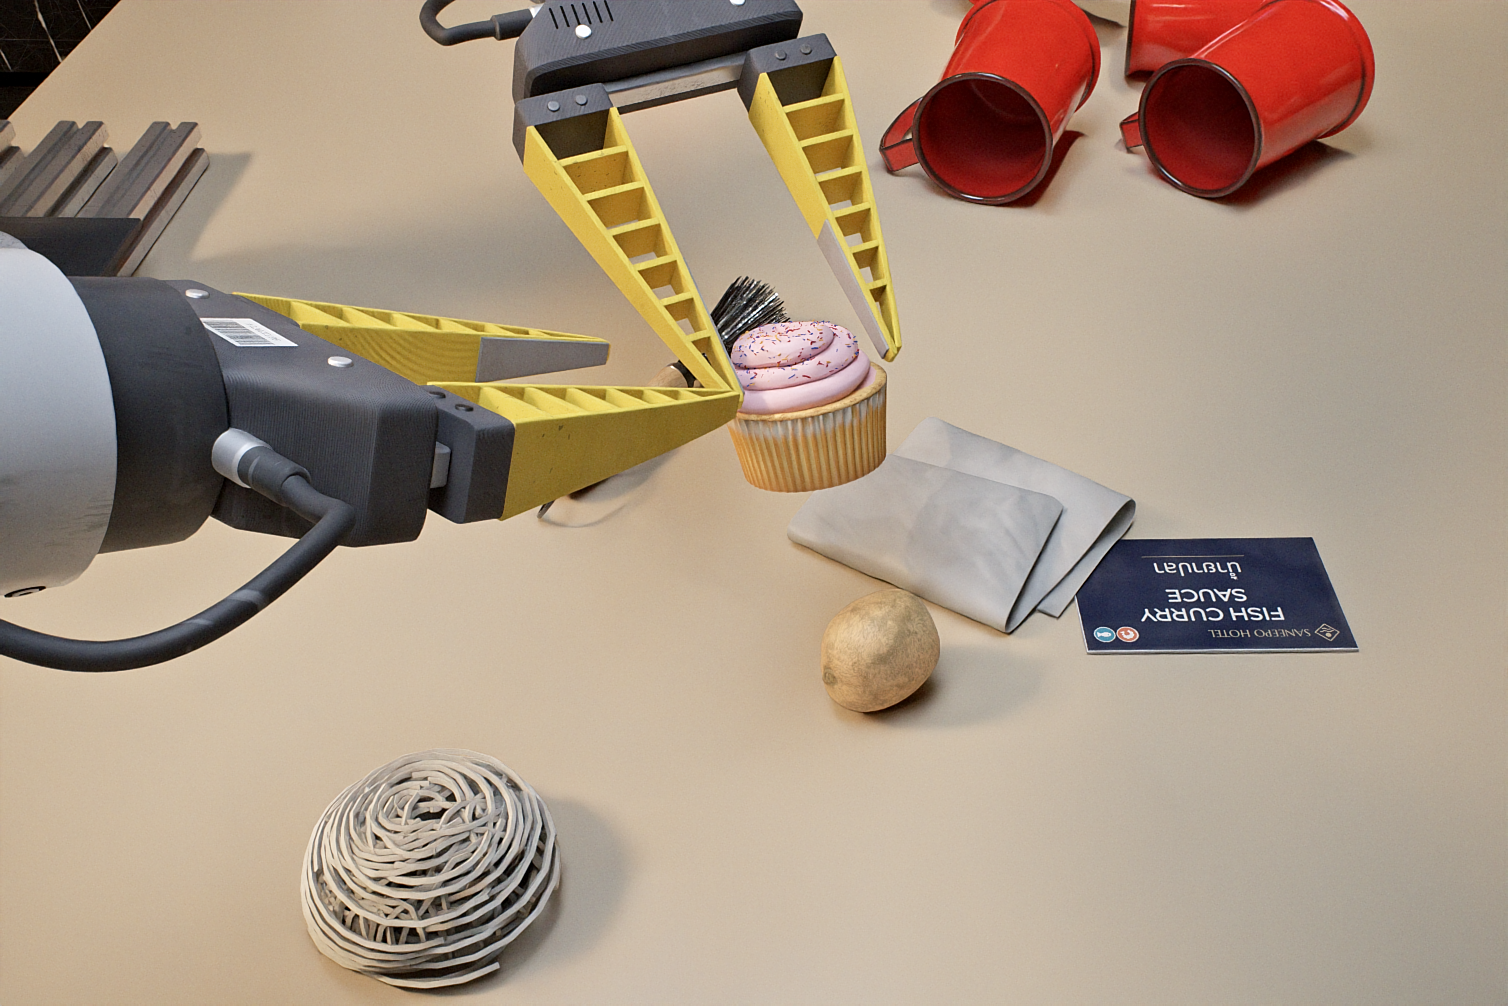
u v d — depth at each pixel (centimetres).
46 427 30.1
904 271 85.6
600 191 53.7
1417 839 55.1
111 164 96.5
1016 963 51.6
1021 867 54.6
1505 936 52.0
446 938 50.8
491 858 51.4
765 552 67.8
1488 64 104.2
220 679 62.5
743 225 89.9
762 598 65.5
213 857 55.7
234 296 42.8
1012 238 88.1
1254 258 85.8
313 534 30.9
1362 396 75.7
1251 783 57.2
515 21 56.8
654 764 58.6
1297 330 80.2
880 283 54.9
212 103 104.0
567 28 55.2
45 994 51.5
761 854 55.2
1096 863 54.6
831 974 51.4
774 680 61.8
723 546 68.1
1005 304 82.8
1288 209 89.9
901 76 105.0
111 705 61.6
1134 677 61.5
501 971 51.8
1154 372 77.6
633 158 54.4
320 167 96.6
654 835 56.0
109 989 51.6
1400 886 53.6
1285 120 87.3
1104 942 52.1
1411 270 84.4
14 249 32.4
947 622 64.1
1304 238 87.3
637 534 68.9
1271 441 73.1
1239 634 62.9
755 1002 50.7
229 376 33.8
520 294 84.6
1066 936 52.3
